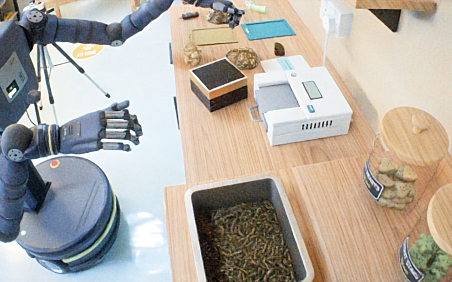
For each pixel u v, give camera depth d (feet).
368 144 3.159
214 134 3.300
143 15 3.957
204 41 4.408
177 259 1.980
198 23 4.757
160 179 6.099
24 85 3.361
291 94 3.280
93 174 5.095
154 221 5.527
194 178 2.960
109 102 7.557
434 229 1.392
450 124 2.120
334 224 2.103
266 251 1.970
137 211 5.658
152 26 9.808
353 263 1.915
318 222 2.119
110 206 4.823
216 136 3.282
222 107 3.532
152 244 5.245
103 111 2.132
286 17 4.826
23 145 1.951
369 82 3.237
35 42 3.629
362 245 1.990
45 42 3.709
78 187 4.932
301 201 2.230
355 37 3.349
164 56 8.691
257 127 3.347
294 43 4.343
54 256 4.260
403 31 2.504
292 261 1.915
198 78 3.469
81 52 9.071
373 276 1.845
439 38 2.068
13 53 3.146
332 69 3.956
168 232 2.105
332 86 3.276
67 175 5.087
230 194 2.104
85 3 11.403
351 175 2.354
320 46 4.312
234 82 3.407
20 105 3.317
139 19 3.996
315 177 2.356
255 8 4.905
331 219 2.129
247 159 3.085
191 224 1.862
